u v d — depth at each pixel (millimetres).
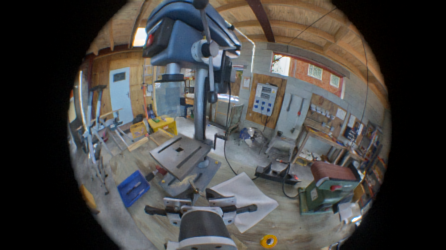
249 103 2335
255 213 281
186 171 233
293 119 1791
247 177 461
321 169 228
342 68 674
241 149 2057
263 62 1782
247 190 398
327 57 842
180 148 321
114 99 1398
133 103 2187
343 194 130
